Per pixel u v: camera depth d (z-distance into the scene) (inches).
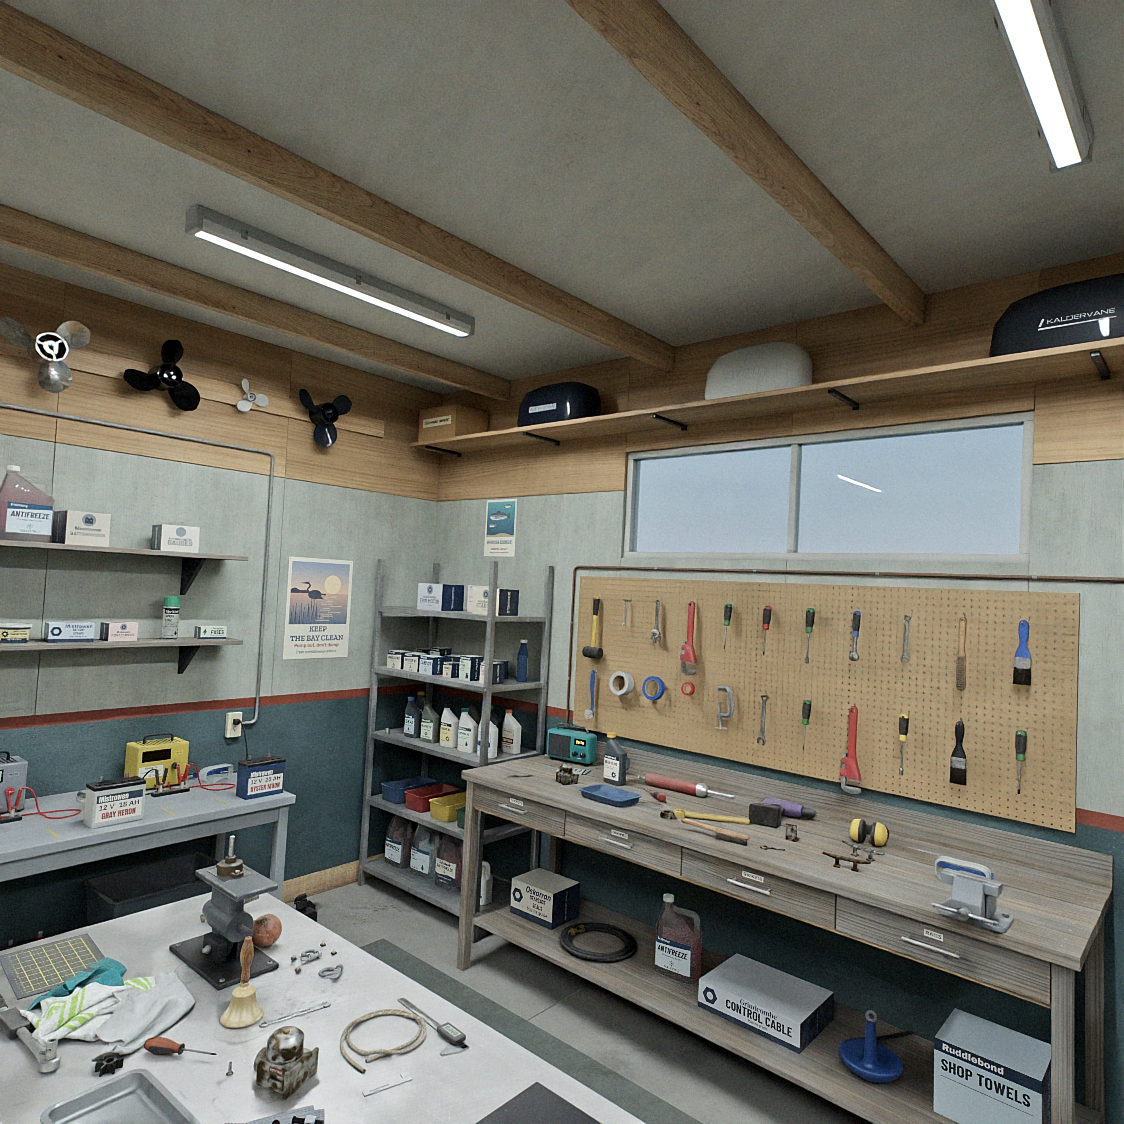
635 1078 110.80
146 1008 61.99
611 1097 106.47
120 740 138.83
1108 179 85.61
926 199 90.84
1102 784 100.22
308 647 166.27
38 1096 52.92
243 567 155.23
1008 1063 90.48
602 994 132.77
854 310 125.09
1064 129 72.19
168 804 128.10
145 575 141.43
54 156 91.68
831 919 95.40
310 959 71.69
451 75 72.85
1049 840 103.61
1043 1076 88.53
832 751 122.42
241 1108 52.25
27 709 128.29
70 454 132.27
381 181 92.48
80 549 124.53
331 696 170.89
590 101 75.54
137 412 140.06
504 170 88.58
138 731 141.04
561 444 165.94
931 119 76.19
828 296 120.29
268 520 158.34
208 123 80.31
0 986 66.15
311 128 82.59
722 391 128.14
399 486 183.94
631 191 91.74
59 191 100.05
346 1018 63.02
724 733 135.15
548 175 89.14
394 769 184.19
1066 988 79.50
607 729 152.23
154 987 64.65
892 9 62.66
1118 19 63.15
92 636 129.26
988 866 103.68
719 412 133.62
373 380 177.97
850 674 121.22
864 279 102.38
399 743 167.87
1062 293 97.46
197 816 123.61
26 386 127.52
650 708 145.76
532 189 92.41
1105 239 99.03
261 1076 54.41
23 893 128.55
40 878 130.26
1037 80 65.79
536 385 172.00
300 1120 49.69
